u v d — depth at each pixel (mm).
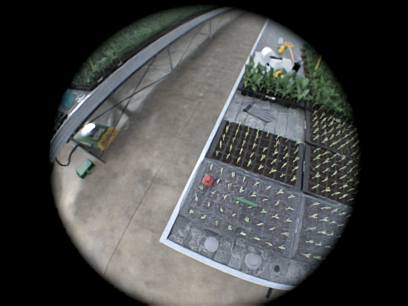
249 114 996
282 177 703
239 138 823
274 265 551
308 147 778
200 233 647
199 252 614
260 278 533
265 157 758
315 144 787
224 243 623
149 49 1632
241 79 1102
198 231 652
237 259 588
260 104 1049
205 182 613
